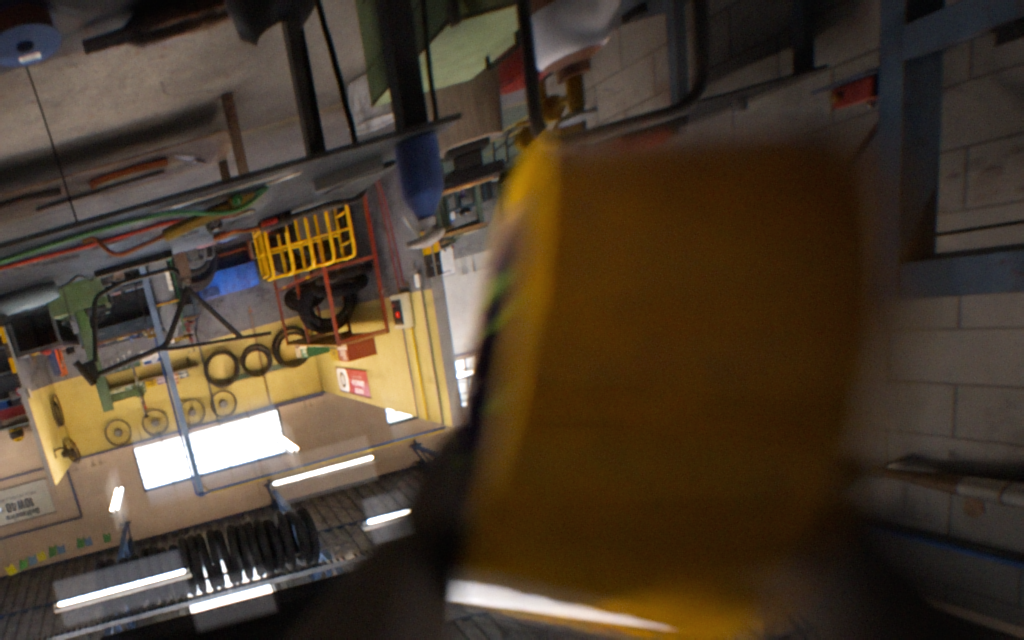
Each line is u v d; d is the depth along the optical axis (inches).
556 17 46.64
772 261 3.37
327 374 375.34
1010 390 79.12
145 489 410.65
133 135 130.22
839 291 3.24
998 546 84.47
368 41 69.60
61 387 389.61
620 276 3.59
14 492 404.22
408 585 4.27
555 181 3.97
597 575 4.09
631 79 121.96
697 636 4.25
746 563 3.64
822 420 3.25
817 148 3.67
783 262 3.35
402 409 268.46
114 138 128.87
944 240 81.65
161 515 412.07
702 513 3.59
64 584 392.19
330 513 387.58
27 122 108.72
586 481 3.76
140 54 95.10
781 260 3.35
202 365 389.72
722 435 3.43
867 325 3.18
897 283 3.17
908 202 75.27
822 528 3.40
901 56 71.70
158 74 103.96
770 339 3.32
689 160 3.82
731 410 3.39
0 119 104.46
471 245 378.76
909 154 73.95
